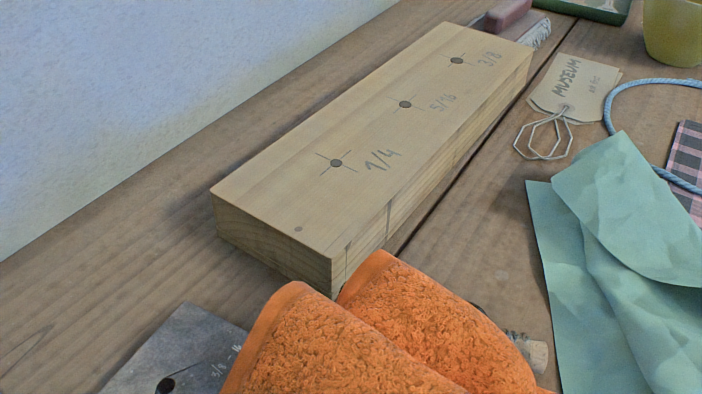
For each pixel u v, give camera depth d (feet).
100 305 0.927
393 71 1.345
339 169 1.040
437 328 0.654
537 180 1.233
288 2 1.471
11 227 1.005
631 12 2.031
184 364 0.814
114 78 1.077
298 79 1.543
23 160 0.973
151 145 1.238
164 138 1.265
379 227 0.992
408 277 0.698
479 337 0.646
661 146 1.356
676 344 0.793
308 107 1.432
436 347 0.646
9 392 0.799
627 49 1.781
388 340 0.603
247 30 1.370
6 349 0.854
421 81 1.312
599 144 1.171
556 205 1.159
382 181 1.017
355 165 1.051
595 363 0.859
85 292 0.946
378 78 1.315
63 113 1.007
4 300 0.926
